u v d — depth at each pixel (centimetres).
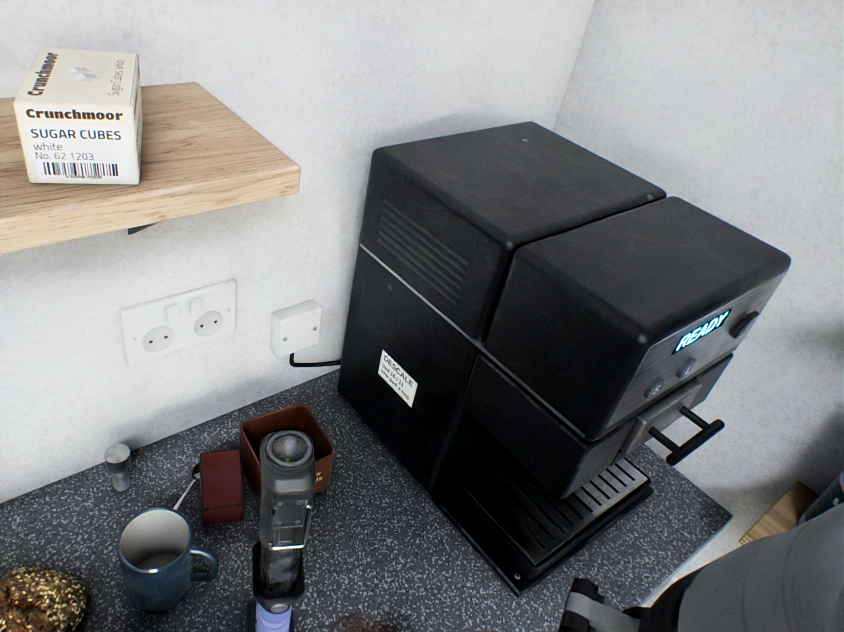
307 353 99.1
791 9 74.3
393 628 73.2
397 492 88.2
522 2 84.4
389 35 74.4
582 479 67.3
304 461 47.1
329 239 87.7
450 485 89.1
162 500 82.0
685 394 71.5
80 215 42.6
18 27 51.7
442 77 83.3
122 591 72.1
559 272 60.0
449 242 70.0
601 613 30.6
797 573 17.8
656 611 27.9
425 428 83.9
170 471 85.6
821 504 76.9
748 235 72.1
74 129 41.9
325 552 79.5
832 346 80.7
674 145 89.6
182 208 47.1
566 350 61.0
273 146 53.8
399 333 82.6
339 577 77.2
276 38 65.9
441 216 69.9
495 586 79.2
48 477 81.1
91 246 66.5
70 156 42.9
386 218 77.9
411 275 77.2
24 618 64.8
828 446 84.4
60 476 82.2
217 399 92.3
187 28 59.9
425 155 76.7
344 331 101.7
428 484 87.3
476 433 84.8
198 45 61.4
